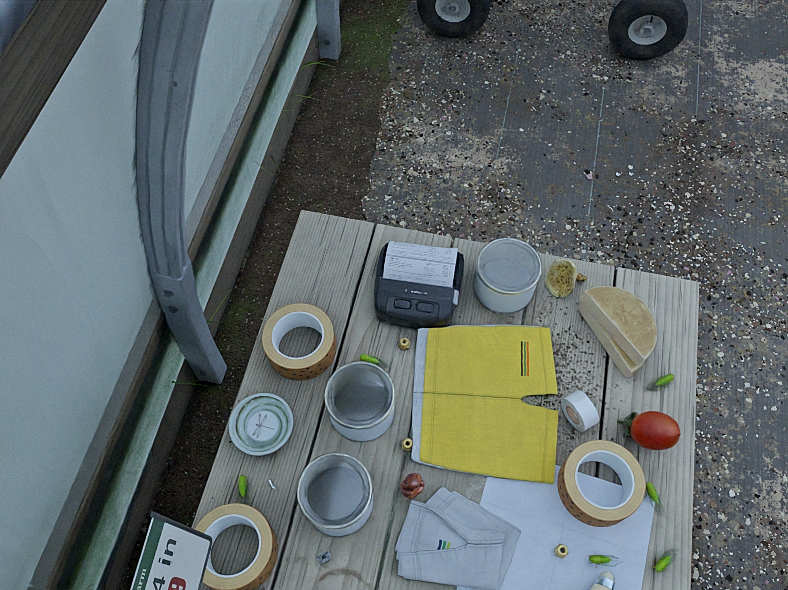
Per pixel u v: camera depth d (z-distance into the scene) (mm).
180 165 1056
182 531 748
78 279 937
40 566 1207
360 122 2307
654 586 959
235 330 1961
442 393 1085
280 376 1111
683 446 1048
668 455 1042
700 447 1794
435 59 2440
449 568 958
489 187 2182
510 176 2201
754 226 2099
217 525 971
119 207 1025
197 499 1748
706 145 2245
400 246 1142
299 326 1149
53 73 462
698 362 1902
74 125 659
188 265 1373
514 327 1135
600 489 1020
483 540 969
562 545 970
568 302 1163
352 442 1060
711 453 1786
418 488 990
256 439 1055
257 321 1973
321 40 2375
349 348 1132
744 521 1707
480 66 2421
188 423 1837
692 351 1119
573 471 983
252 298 2007
